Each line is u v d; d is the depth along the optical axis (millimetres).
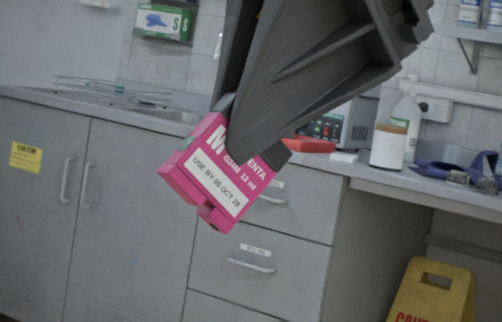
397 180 2777
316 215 2927
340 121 3196
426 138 3438
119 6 4192
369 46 445
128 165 3310
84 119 3416
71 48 4338
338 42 430
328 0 436
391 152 2847
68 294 3455
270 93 432
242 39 444
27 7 4486
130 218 3305
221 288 3108
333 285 2957
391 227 3189
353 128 3221
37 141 3537
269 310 3013
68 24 4349
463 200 2672
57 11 4385
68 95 3726
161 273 3235
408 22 438
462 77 3367
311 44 436
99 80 3950
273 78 431
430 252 3438
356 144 3259
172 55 4029
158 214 3242
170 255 3215
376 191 2856
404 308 3162
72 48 4335
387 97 3518
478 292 3343
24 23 4496
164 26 3960
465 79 3361
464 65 3363
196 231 3160
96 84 3621
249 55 427
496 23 3139
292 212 2971
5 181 3624
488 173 3305
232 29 442
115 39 4203
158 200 3242
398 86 3495
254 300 3042
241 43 444
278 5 417
